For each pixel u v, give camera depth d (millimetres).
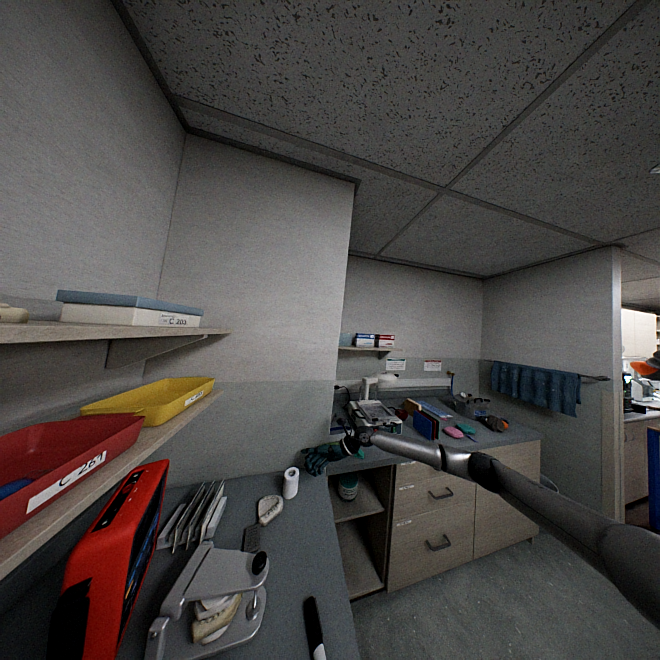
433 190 681
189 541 349
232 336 535
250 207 564
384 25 326
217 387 519
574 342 1068
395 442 490
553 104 420
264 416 551
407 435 838
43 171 260
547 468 1117
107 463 219
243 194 560
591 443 967
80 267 316
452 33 330
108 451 214
